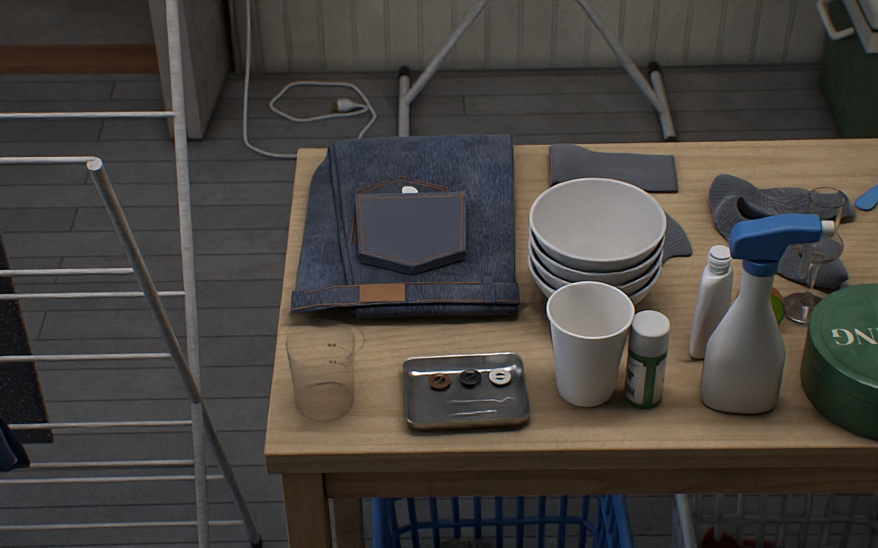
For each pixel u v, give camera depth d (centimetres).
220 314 287.2
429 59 355.3
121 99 348.2
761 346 146.7
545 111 342.5
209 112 338.2
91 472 255.1
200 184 321.2
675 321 163.9
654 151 189.8
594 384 150.9
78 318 286.8
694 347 157.6
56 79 355.3
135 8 382.1
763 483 156.1
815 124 336.7
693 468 154.6
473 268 167.5
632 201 163.6
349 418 152.5
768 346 146.9
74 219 311.7
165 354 170.1
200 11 327.5
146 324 285.1
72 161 130.3
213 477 209.8
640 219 162.7
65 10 381.5
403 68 352.9
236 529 244.6
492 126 337.9
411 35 351.0
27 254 302.6
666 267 171.3
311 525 157.7
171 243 304.9
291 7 345.9
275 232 307.5
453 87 351.1
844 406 149.0
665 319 148.3
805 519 234.1
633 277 156.8
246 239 305.7
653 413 152.7
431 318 164.7
